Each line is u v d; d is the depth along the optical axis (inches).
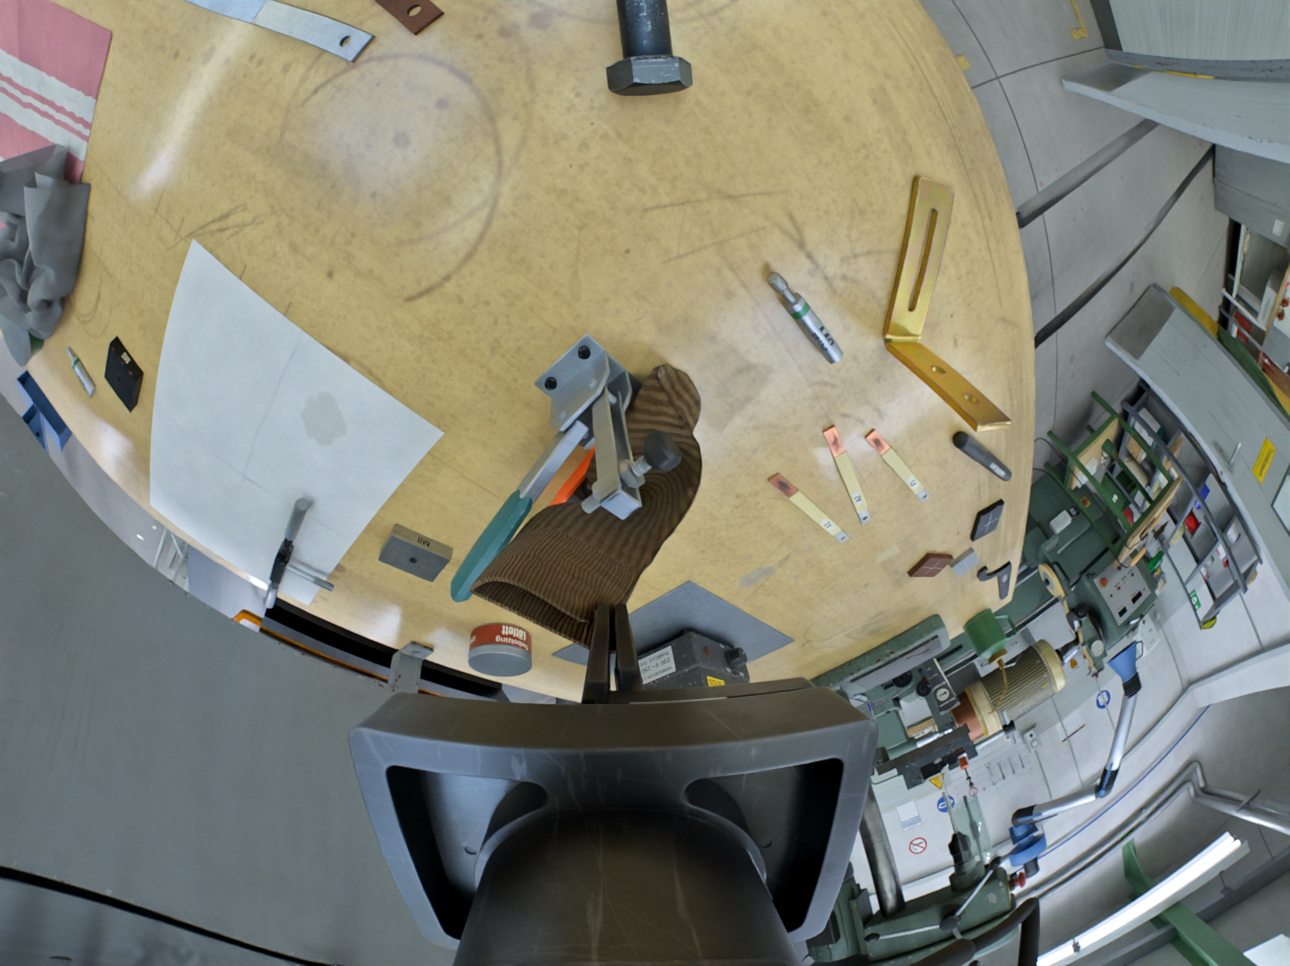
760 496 12.66
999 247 7.63
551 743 2.44
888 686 83.39
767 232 7.34
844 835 2.48
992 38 16.78
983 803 92.67
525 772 2.34
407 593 13.54
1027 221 35.23
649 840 2.02
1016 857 61.38
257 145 3.87
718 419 10.42
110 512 39.10
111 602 5.37
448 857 2.66
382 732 2.26
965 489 14.55
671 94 5.36
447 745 2.30
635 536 8.50
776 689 3.59
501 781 2.80
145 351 5.33
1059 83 17.32
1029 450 13.67
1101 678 82.97
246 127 3.41
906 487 13.67
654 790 2.40
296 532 9.92
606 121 5.59
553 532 7.76
